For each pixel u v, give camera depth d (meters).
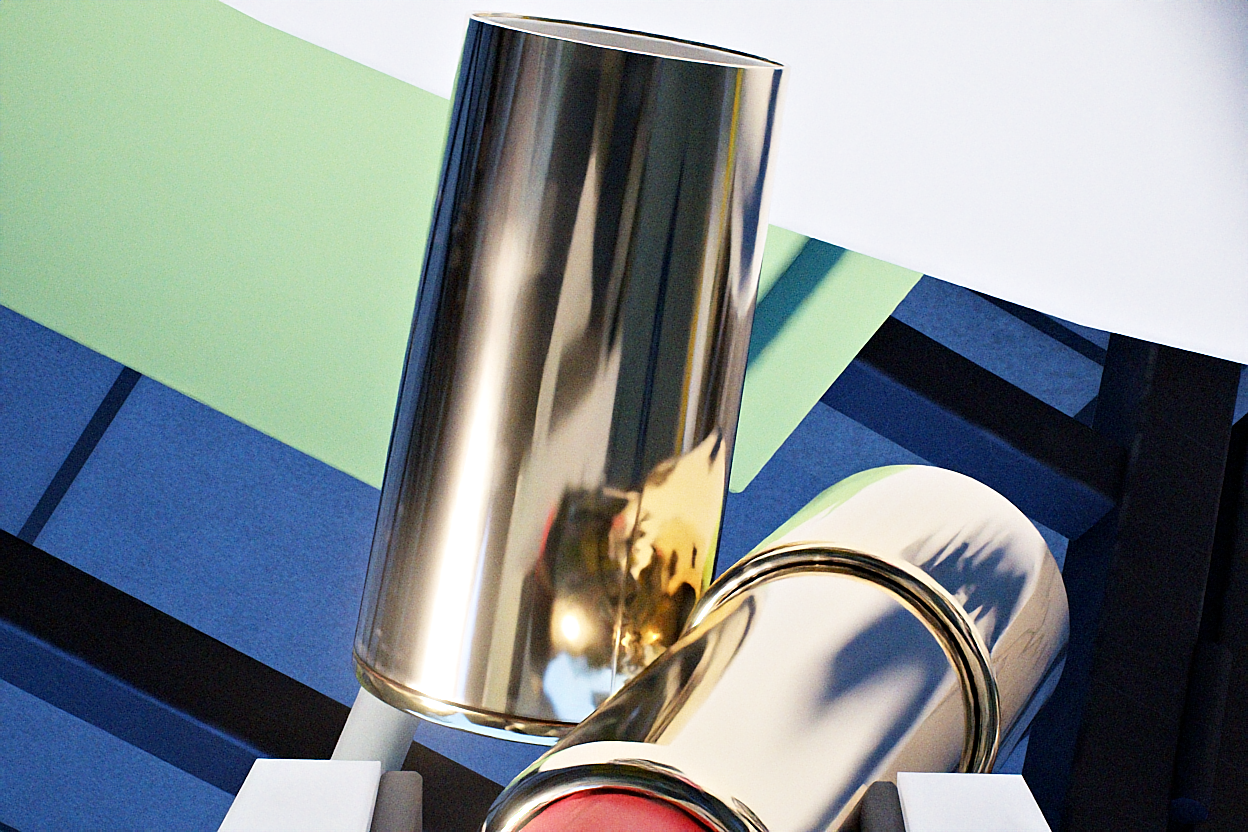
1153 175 0.228
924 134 0.230
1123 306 0.238
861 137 0.232
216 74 0.644
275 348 0.703
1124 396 1.188
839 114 0.231
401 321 0.686
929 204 0.235
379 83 0.634
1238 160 0.225
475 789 0.947
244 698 0.926
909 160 0.233
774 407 0.702
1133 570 1.119
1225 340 0.238
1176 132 0.224
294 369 0.707
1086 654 1.096
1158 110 0.223
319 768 0.149
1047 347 1.311
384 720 0.724
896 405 1.129
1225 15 0.216
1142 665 1.096
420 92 0.633
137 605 0.925
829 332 0.680
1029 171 0.231
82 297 0.706
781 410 0.702
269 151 0.657
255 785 0.146
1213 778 1.078
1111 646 1.094
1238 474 1.185
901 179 0.234
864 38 0.225
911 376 1.125
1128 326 0.240
